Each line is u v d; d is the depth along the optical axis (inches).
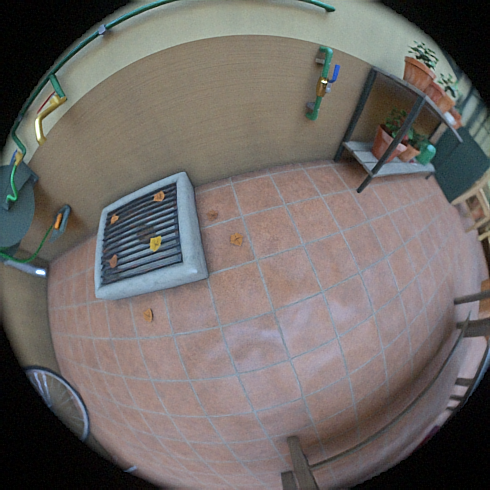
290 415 12.70
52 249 18.76
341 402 12.80
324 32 5.66
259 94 14.97
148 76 7.84
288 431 11.04
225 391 14.82
